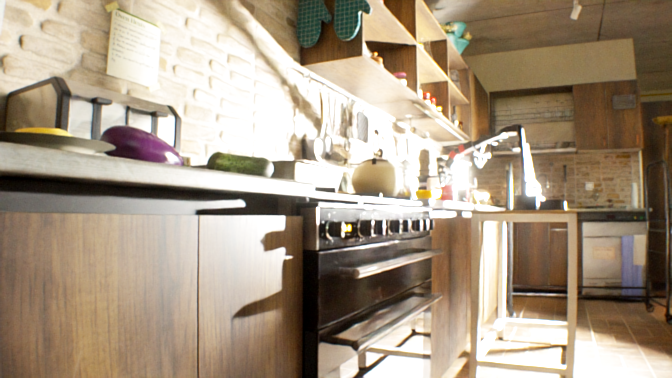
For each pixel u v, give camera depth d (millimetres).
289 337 913
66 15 1095
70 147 544
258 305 826
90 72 1166
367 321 1190
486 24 4583
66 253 500
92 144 559
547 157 5057
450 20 4522
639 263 3990
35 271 466
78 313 510
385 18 2354
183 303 662
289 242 924
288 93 2042
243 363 780
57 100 824
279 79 1983
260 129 1842
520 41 5001
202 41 1553
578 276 4296
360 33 1987
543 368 1989
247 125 1772
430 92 3494
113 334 551
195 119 1520
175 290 650
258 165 916
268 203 957
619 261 4133
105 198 611
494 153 5065
